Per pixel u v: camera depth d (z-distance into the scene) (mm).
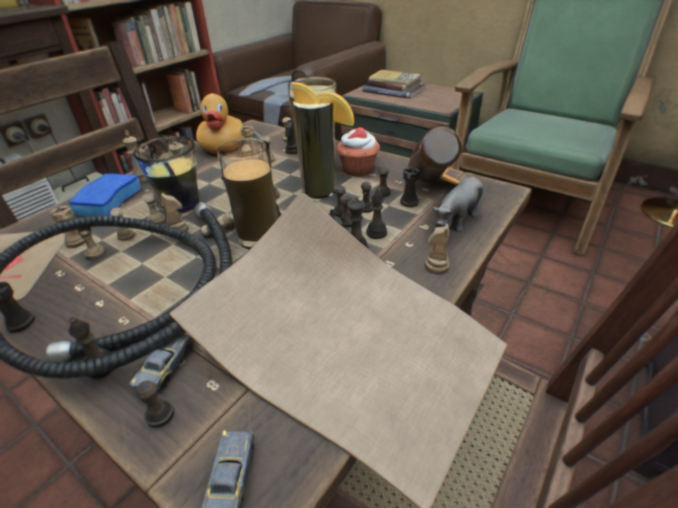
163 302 501
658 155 2051
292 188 718
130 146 716
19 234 630
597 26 1785
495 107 2401
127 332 441
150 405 361
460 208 571
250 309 443
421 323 452
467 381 412
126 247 595
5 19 1288
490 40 2231
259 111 2280
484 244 572
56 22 1427
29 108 1761
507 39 2180
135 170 743
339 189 616
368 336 441
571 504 396
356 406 376
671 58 1829
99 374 411
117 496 1023
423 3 2331
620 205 2031
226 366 400
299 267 480
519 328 1422
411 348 427
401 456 346
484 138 1730
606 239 1811
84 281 537
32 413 1215
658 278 496
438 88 2168
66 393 401
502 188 695
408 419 370
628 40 1746
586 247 1696
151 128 988
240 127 840
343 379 400
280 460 343
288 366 413
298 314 456
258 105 2262
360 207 517
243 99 2311
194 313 412
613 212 1982
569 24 1841
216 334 413
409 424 367
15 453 1116
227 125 819
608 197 2095
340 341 437
